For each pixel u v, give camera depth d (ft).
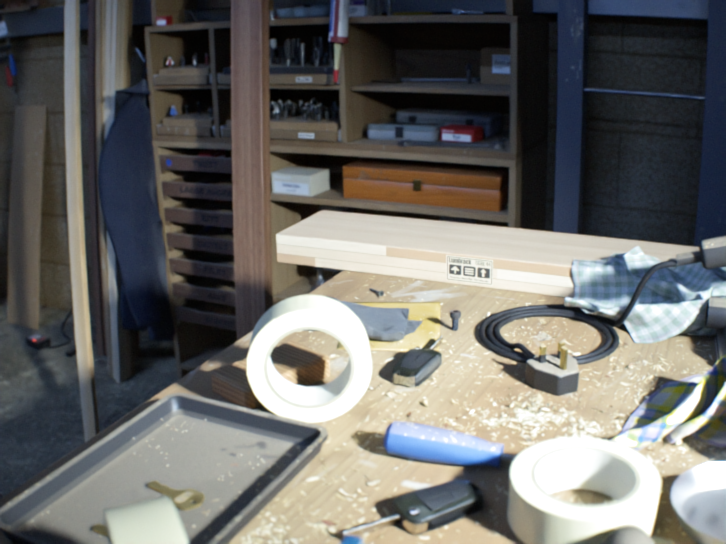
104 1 8.422
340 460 2.227
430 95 7.950
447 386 2.632
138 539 1.310
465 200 7.004
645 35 6.867
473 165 7.328
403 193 7.249
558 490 2.025
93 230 9.558
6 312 11.384
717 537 1.749
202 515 1.965
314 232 3.913
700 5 6.274
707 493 1.916
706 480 1.930
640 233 7.457
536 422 2.386
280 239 3.903
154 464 2.197
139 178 8.202
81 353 7.285
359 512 1.987
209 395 2.621
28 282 10.719
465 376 2.705
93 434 7.236
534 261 3.395
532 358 2.720
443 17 6.474
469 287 3.533
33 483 2.106
